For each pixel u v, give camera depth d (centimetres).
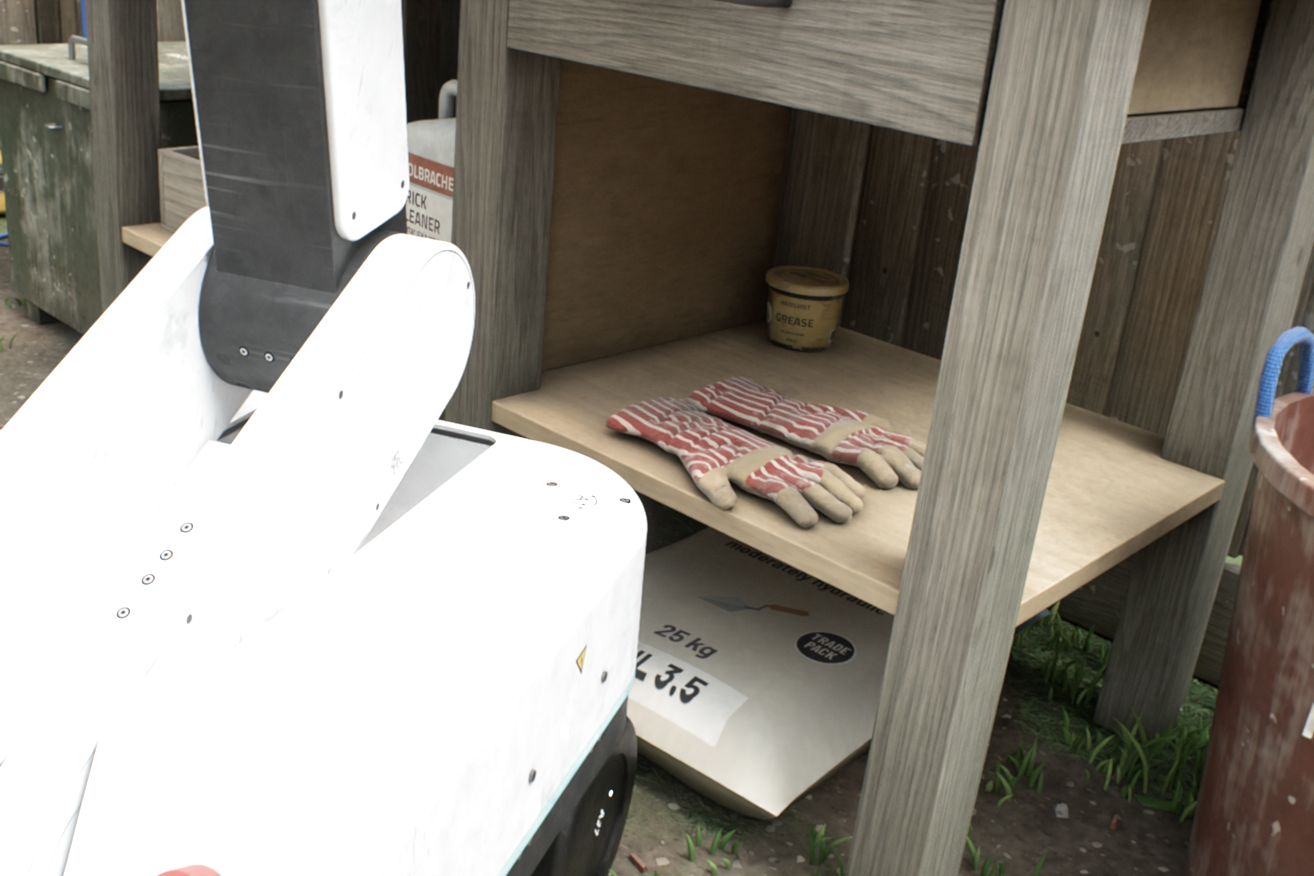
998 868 120.2
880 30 92.8
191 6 83.7
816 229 163.8
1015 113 87.5
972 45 88.2
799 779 122.1
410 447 95.5
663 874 119.0
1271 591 99.7
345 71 84.4
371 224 91.7
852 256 182.1
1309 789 97.4
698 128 147.9
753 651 132.7
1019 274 89.9
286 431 81.0
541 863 102.0
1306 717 96.6
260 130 86.4
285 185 87.8
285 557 81.8
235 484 78.3
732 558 151.1
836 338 164.2
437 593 85.5
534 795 85.5
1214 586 141.4
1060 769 139.6
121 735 66.2
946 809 106.4
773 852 123.2
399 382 91.7
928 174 170.6
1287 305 128.3
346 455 86.6
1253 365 127.3
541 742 84.8
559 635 84.8
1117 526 118.8
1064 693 153.9
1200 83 114.6
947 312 172.7
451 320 97.7
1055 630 167.9
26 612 82.9
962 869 123.2
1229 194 125.3
